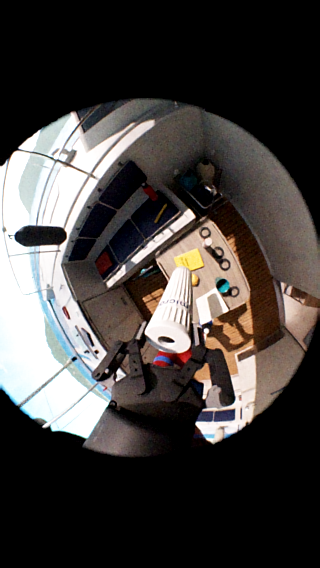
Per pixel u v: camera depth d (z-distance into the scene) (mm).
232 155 262
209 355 75
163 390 53
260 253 705
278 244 408
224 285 455
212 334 1176
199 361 70
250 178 302
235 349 996
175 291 173
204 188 558
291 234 222
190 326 116
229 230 858
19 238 361
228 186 610
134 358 84
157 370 73
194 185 647
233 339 1012
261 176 202
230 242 885
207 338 1223
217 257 476
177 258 589
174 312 124
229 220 827
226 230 877
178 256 583
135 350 99
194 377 1449
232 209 768
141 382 58
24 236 381
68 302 1098
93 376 67
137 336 120
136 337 119
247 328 891
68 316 1215
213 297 474
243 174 332
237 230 807
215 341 1162
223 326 1081
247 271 836
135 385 56
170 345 119
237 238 830
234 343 1004
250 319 864
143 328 133
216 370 56
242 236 791
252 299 836
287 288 518
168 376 65
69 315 1229
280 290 588
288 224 215
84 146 396
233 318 997
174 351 118
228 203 773
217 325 1125
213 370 66
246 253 807
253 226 659
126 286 1775
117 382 64
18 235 349
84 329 991
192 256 542
